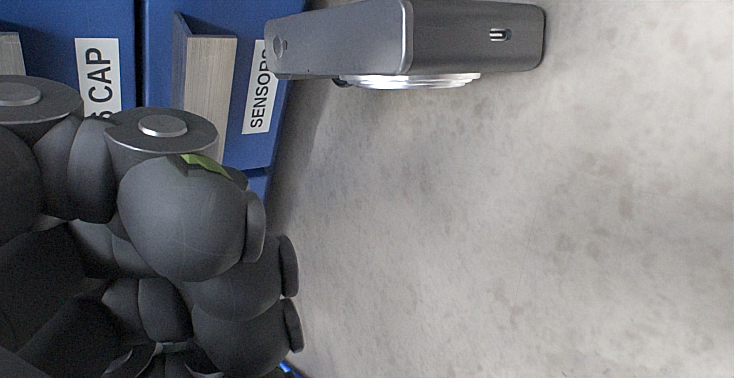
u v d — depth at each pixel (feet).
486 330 0.647
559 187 0.522
